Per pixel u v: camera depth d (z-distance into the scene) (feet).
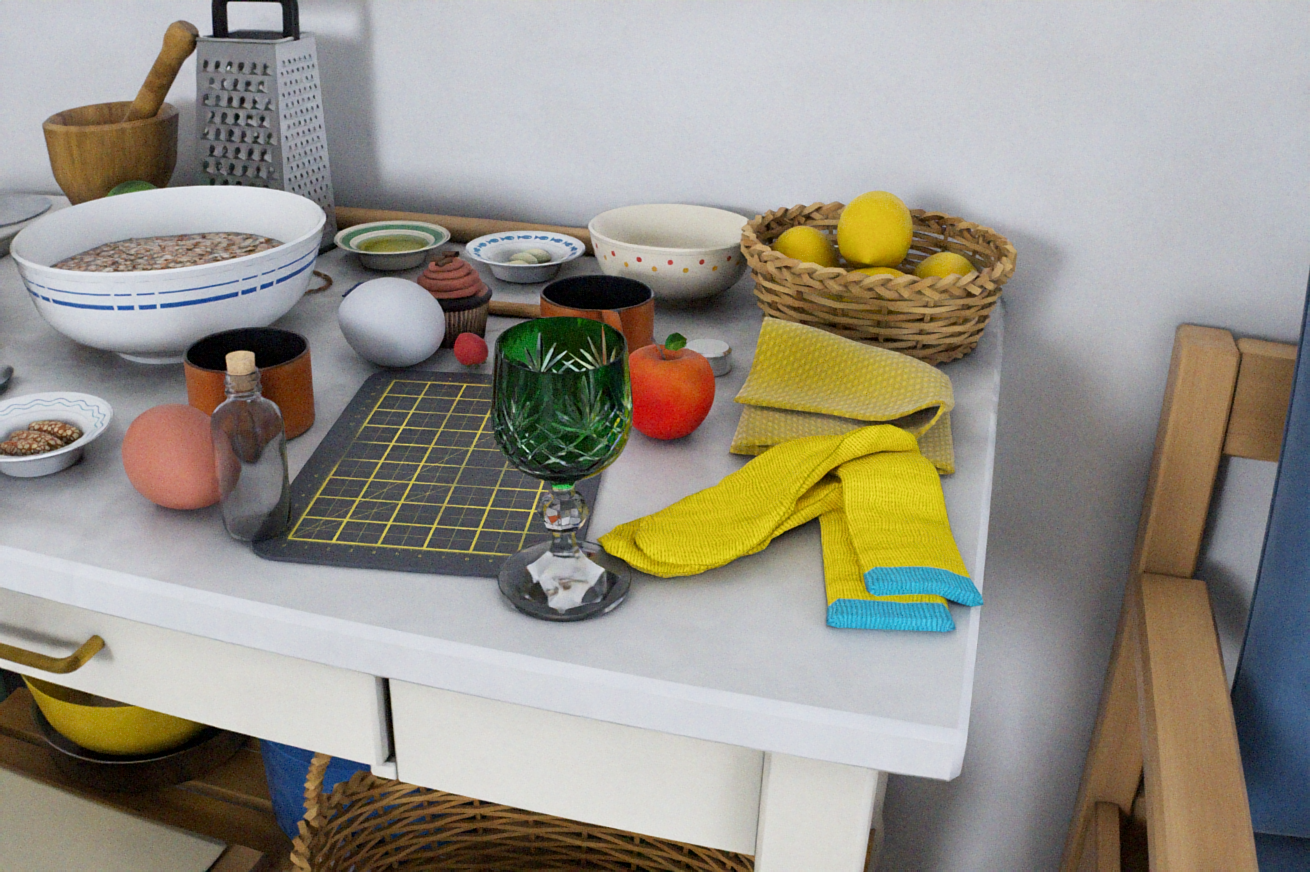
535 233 3.895
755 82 3.720
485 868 3.852
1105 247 3.637
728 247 3.393
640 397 2.693
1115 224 3.604
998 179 3.645
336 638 2.114
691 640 2.096
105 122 4.003
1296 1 3.225
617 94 3.839
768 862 2.233
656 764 2.260
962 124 3.612
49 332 3.285
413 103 4.015
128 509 2.426
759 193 3.847
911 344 3.158
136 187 3.657
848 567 2.266
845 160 3.741
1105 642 4.117
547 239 3.867
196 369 2.629
